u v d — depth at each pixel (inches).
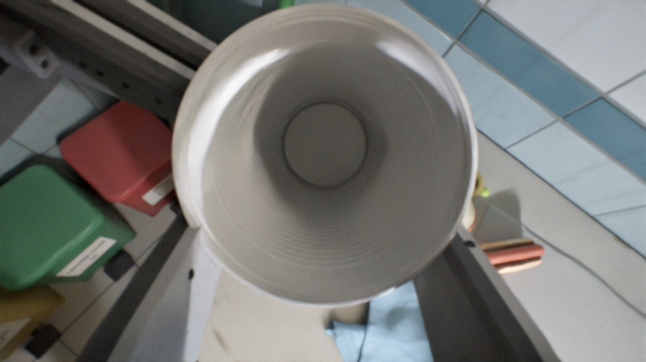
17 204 31.37
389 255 3.33
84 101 35.11
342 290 3.10
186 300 2.65
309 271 3.42
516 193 21.86
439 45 20.30
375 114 5.00
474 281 2.49
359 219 4.46
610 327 19.85
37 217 31.33
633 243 22.18
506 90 19.69
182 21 39.13
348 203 5.18
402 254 3.20
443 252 2.89
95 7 3.35
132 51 3.31
